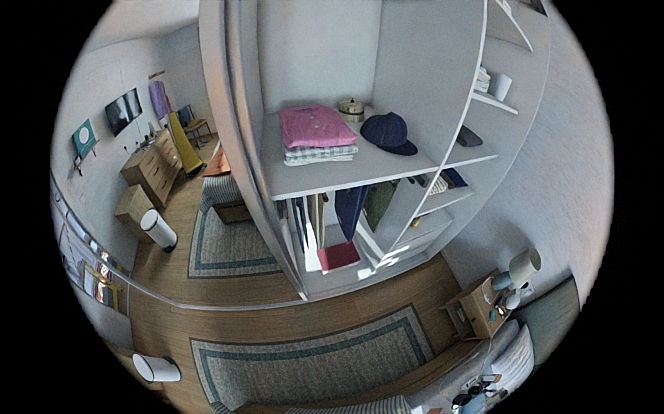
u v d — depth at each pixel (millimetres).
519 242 664
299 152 468
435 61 430
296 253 1414
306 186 446
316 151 478
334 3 511
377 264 1166
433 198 833
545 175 481
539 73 274
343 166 513
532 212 583
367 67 777
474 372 255
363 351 850
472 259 1098
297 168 497
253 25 419
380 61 724
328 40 640
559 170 368
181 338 631
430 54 436
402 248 1074
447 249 1416
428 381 387
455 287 1189
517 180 705
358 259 1286
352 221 786
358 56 726
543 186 499
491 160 736
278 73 690
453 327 886
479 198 852
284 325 998
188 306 857
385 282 1309
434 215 1114
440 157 530
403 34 512
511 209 759
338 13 552
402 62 584
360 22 600
